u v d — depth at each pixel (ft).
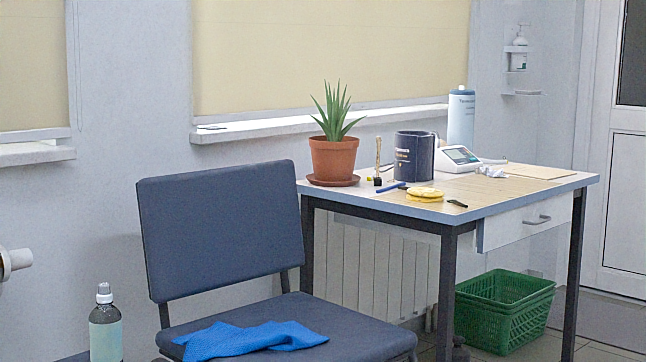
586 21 11.297
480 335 9.448
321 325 6.046
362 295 8.482
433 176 7.298
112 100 6.299
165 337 5.809
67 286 6.229
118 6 6.223
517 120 11.257
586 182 7.595
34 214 5.936
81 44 6.030
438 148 7.841
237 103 7.206
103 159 6.313
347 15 8.165
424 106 9.787
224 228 6.220
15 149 5.776
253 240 6.418
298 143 7.964
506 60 10.778
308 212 7.115
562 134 11.483
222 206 6.215
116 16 6.222
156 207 5.798
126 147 6.457
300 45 7.708
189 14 6.743
